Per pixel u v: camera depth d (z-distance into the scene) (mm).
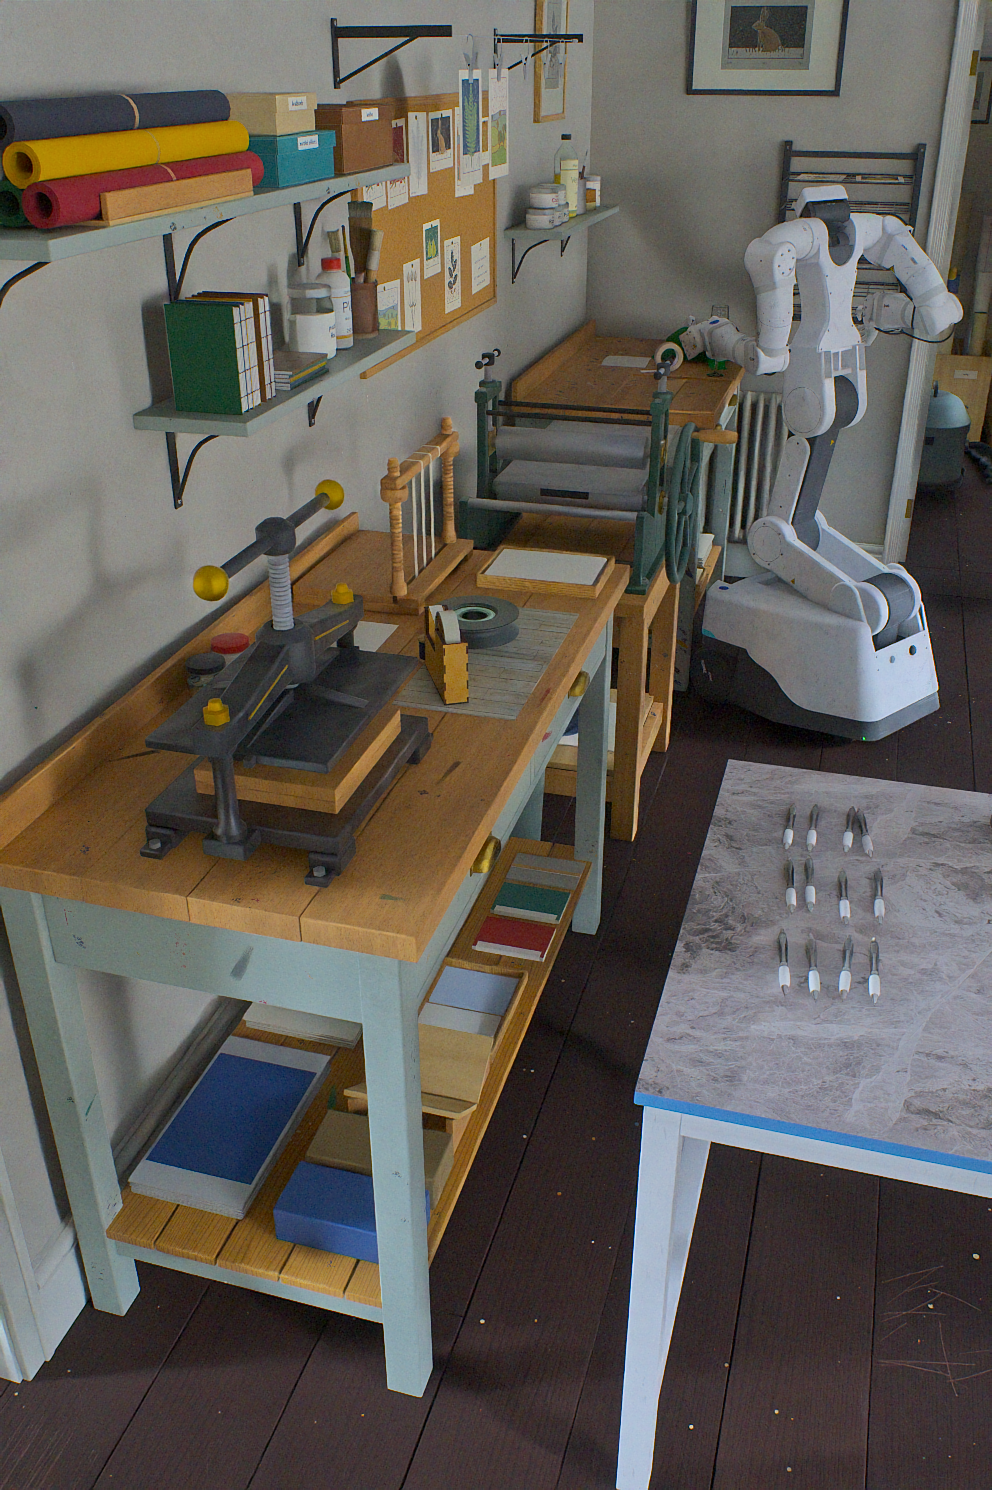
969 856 1849
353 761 1698
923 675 3786
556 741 2281
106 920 1683
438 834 1710
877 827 1920
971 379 6485
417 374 3092
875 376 4543
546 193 3598
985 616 4647
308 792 1646
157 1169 2049
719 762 3696
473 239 3327
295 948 1610
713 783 3590
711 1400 1941
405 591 2372
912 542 5350
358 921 1539
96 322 1804
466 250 3285
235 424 1880
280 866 1644
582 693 2337
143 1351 2017
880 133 4191
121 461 1913
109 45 1743
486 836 1765
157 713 2027
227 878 1620
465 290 3319
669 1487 1821
